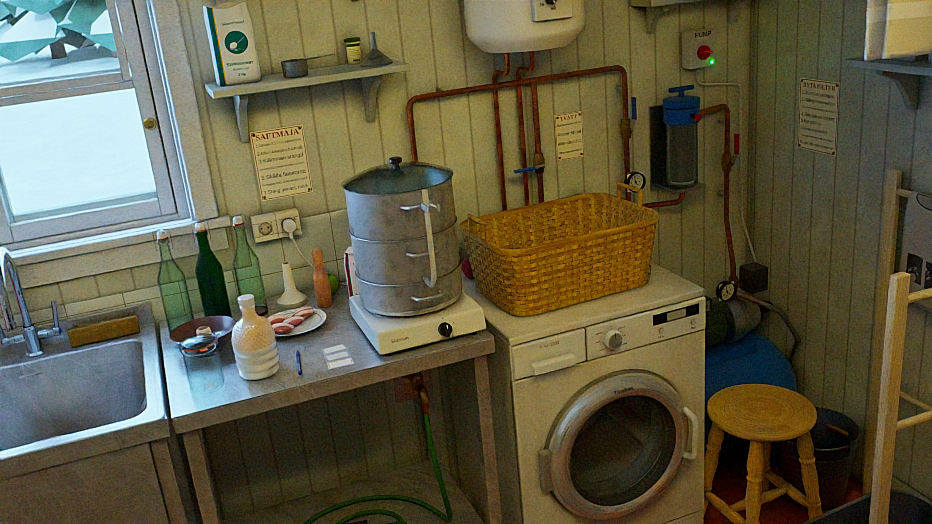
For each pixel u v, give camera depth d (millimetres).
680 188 2831
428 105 2556
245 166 2409
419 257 2048
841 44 2554
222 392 1982
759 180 3034
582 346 2272
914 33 1560
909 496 2468
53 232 2329
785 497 2812
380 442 2824
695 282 3121
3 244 2294
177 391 2008
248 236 2460
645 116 2844
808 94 2722
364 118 2496
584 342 2271
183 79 2264
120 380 2343
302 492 2770
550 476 2324
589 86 2736
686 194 2995
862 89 2515
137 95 2310
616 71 2756
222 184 2400
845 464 2674
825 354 2898
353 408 2751
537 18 2221
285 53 2362
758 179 3038
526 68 2546
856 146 2582
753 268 2881
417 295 2076
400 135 2551
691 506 2598
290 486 2747
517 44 2284
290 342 2215
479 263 2408
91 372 2309
